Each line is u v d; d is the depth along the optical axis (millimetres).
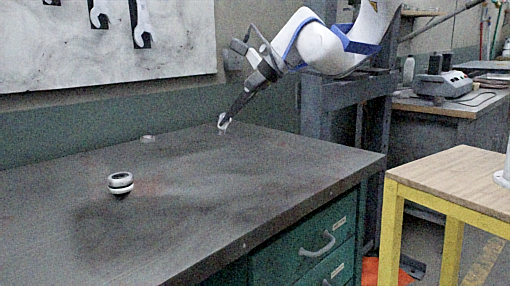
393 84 1854
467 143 2036
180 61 1338
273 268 841
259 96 1712
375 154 1099
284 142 1222
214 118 1528
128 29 1178
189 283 594
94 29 1104
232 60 1499
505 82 2728
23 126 1033
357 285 1200
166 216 744
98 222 728
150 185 893
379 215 2054
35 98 1041
